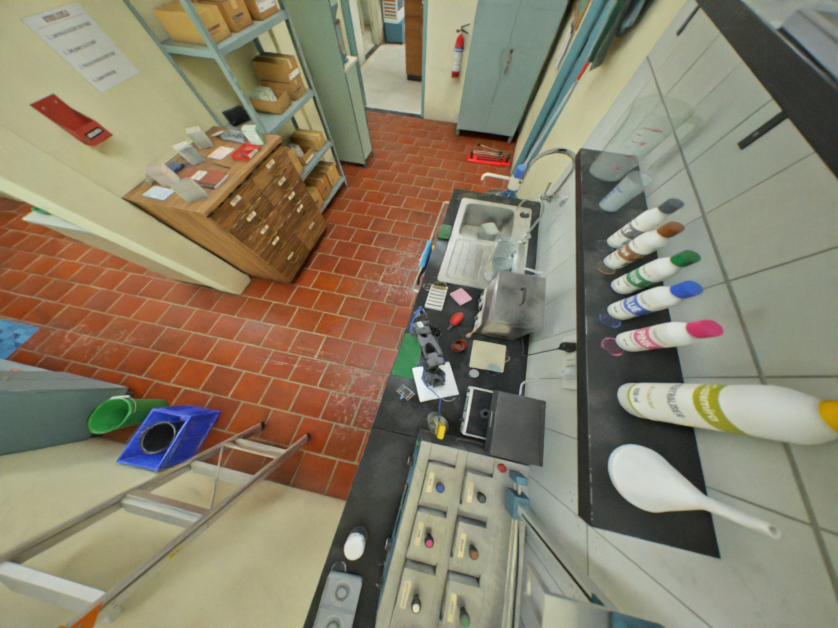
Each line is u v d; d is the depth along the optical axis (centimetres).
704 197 40.1
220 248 148.8
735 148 37.5
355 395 160.0
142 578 60.0
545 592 26.9
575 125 111.7
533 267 107.0
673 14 63.7
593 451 30.6
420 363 86.1
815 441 18.3
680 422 26.5
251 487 97.7
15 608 58.0
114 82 100.1
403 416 78.1
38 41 81.6
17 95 80.8
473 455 59.0
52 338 171.8
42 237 212.7
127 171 111.5
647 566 32.8
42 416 118.6
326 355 171.5
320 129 226.4
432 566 49.9
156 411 134.9
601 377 34.9
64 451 123.8
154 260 143.3
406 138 297.3
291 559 88.7
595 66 92.1
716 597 25.8
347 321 184.0
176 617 63.3
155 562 63.2
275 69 146.6
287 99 154.9
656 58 64.4
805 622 20.4
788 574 21.9
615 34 85.5
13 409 109.2
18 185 83.8
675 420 26.9
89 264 201.3
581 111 109.4
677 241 42.6
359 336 178.6
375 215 235.8
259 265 164.5
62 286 191.0
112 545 79.1
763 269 30.0
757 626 22.7
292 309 187.2
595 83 102.7
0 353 165.8
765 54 23.5
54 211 99.9
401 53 413.1
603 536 40.2
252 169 126.4
